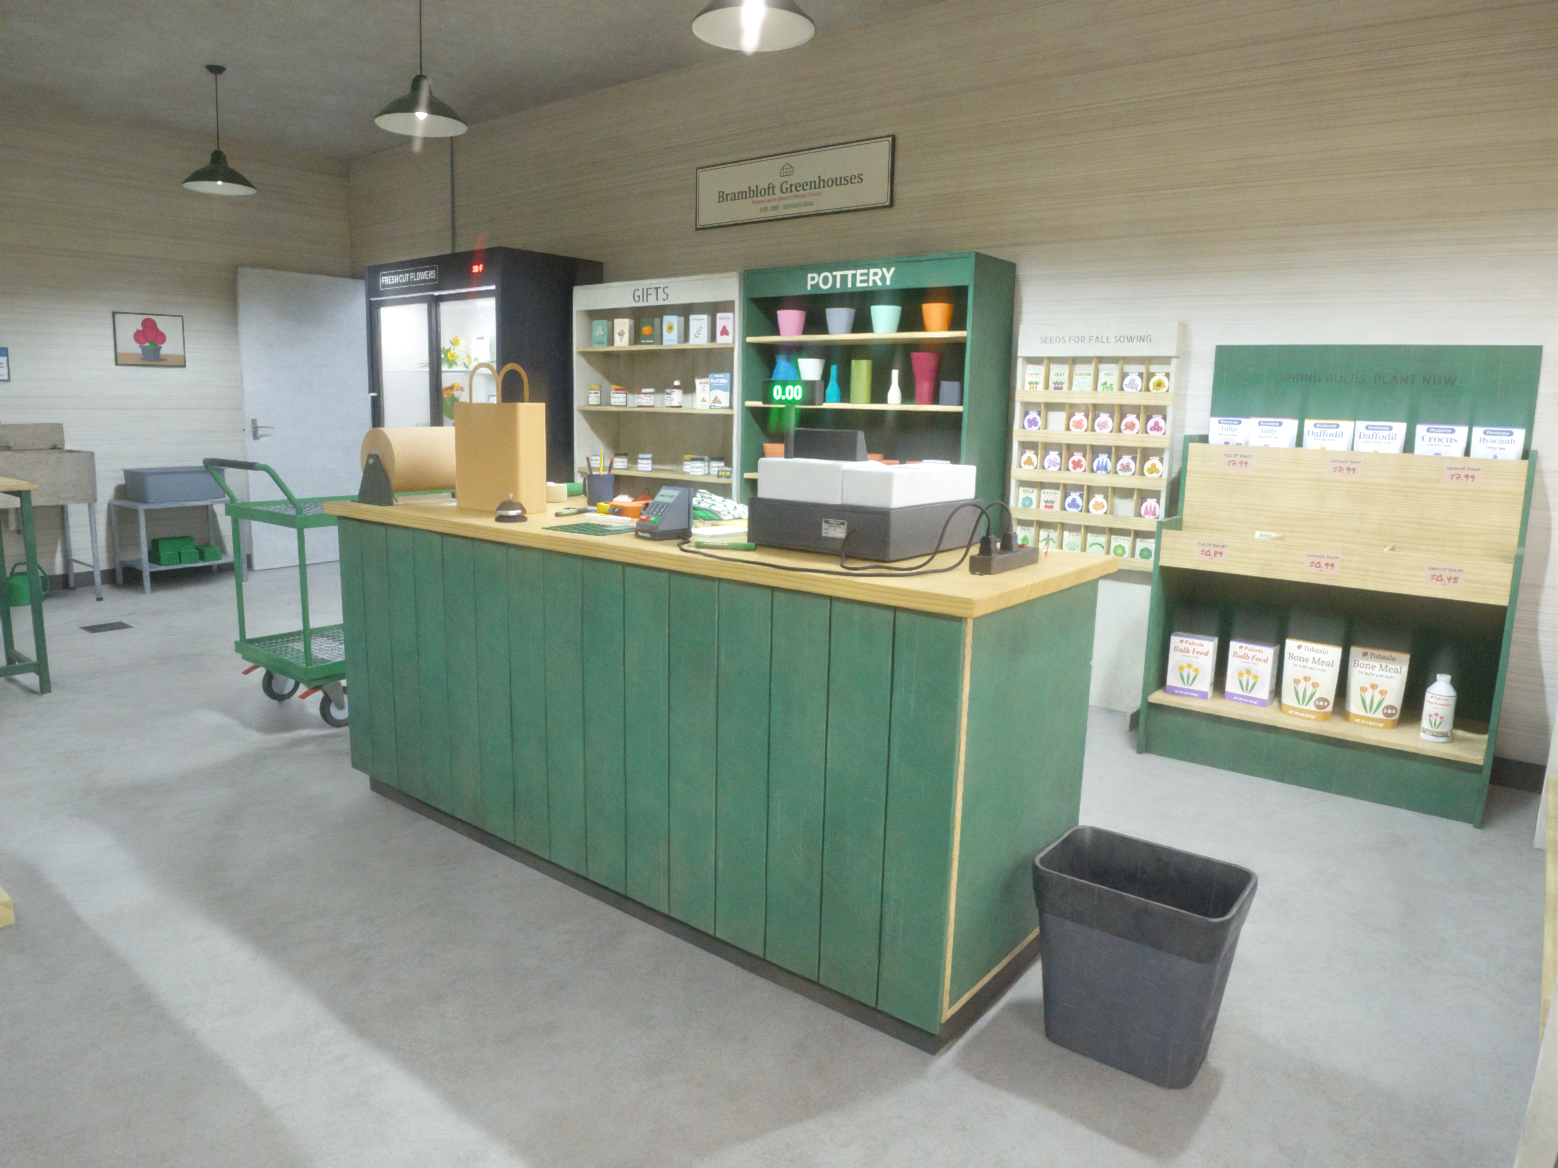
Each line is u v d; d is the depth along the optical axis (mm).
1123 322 3979
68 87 5456
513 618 2489
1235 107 3613
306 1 4320
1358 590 3549
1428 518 3176
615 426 5807
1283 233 3571
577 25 4640
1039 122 4085
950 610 1688
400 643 2839
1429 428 3208
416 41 4849
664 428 5607
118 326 6267
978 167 4278
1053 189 4086
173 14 4428
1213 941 1692
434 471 2991
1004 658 1850
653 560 2116
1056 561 2087
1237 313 3707
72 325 6072
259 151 6827
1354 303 3457
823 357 4883
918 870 1823
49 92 5536
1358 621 3561
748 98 4991
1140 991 1798
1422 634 3436
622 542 2228
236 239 6791
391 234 7096
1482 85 3129
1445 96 3199
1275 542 3264
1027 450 4267
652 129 5418
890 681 1815
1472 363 3243
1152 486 3919
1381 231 3374
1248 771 3433
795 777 1979
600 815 2372
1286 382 3616
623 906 2430
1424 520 3184
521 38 4814
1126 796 3235
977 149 4270
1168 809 3131
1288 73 3487
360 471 7582
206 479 6403
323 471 7338
